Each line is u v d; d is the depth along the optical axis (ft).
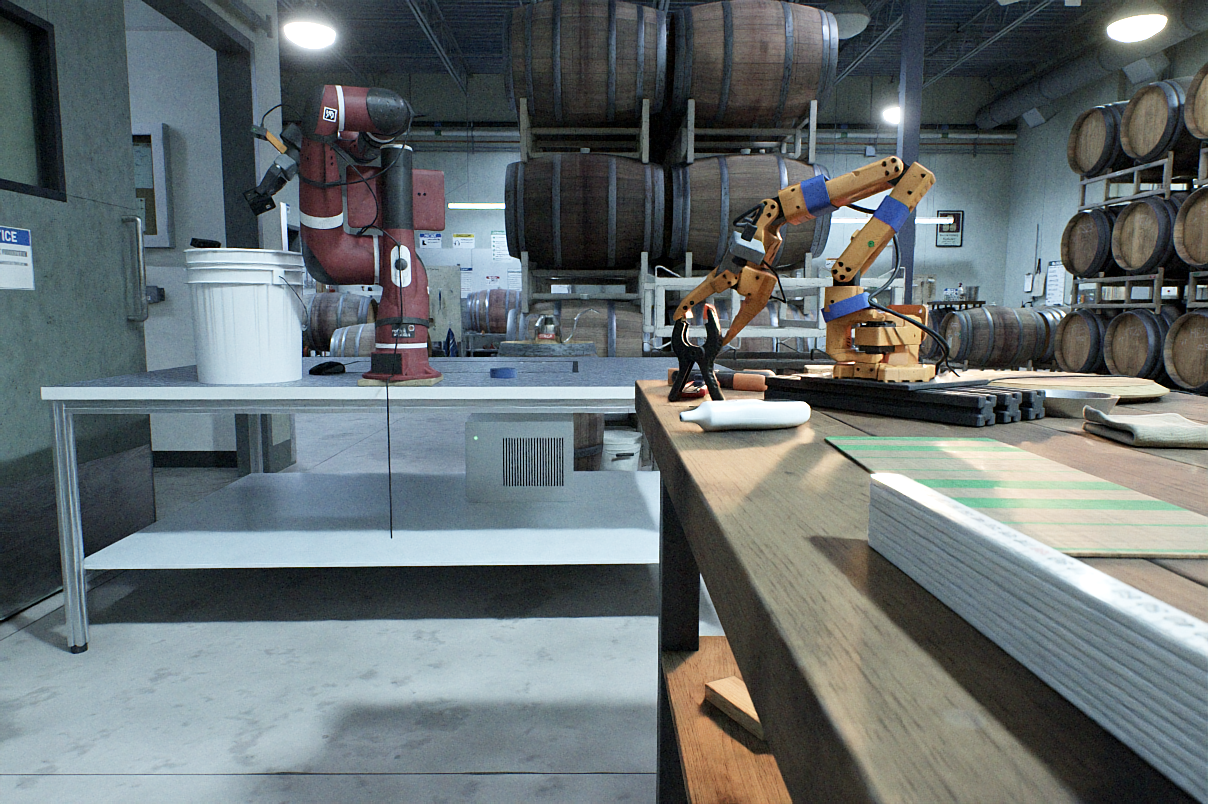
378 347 6.856
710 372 3.136
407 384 6.734
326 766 5.189
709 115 15.845
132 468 9.545
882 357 2.859
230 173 13.514
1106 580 0.756
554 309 15.852
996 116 43.181
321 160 6.296
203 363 6.922
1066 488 1.618
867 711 0.729
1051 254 42.496
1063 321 24.328
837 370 2.904
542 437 9.166
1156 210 20.229
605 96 15.262
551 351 11.896
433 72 45.285
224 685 6.303
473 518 8.509
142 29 14.063
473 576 8.906
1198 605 0.996
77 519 6.816
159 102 14.212
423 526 8.187
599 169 15.253
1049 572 0.781
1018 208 45.825
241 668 6.603
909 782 0.619
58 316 8.232
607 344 15.460
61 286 8.277
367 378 6.789
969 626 0.927
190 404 6.670
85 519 8.667
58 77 8.223
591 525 8.247
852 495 1.586
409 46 41.130
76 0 8.505
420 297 6.919
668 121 17.787
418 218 6.983
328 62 43.608
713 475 1.775
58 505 6.718
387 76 45.632
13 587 7.597
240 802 4.807
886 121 46.171
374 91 6.245
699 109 15.686
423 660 6.765
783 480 1.725
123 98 9.355
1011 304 46.573
